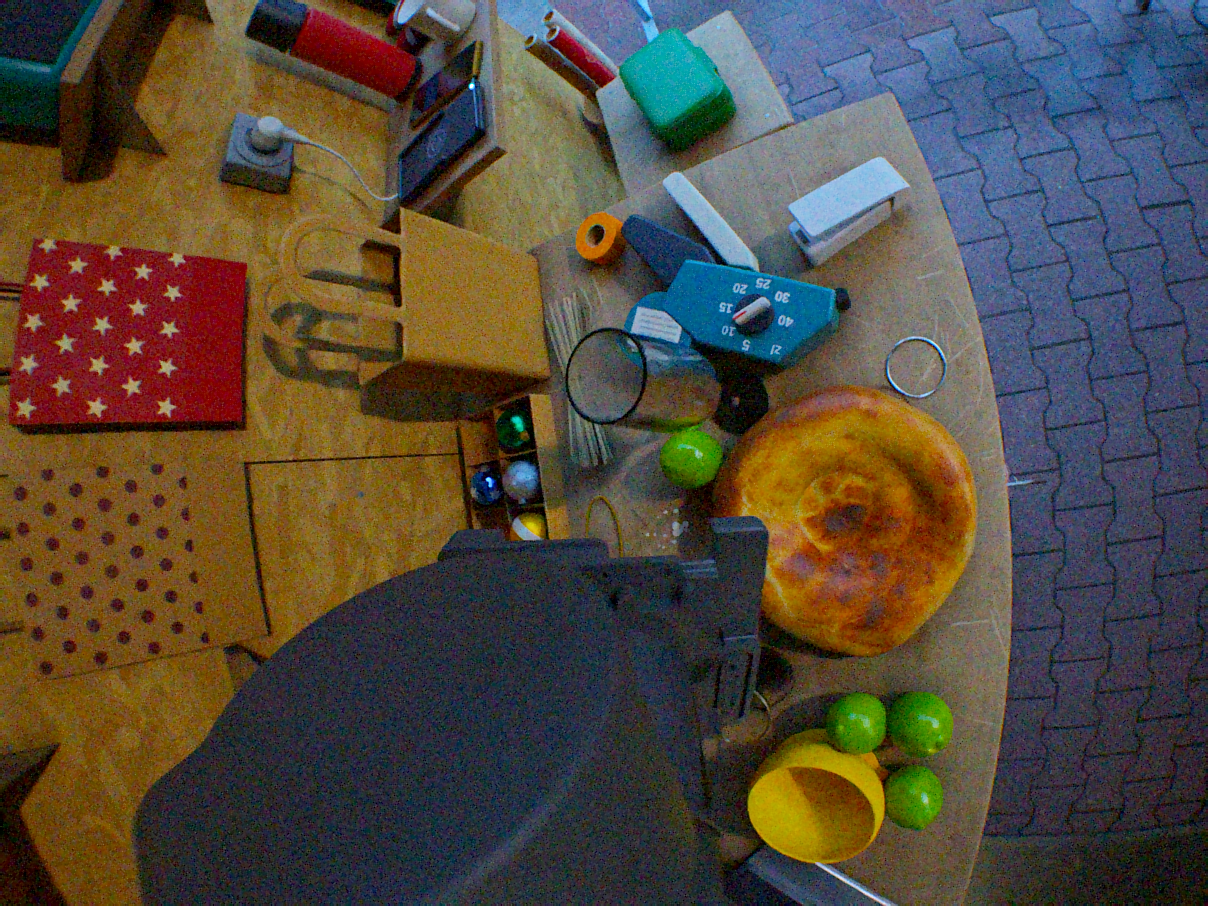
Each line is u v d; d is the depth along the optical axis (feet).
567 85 3.430
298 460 1.521
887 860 0.994
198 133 1.177
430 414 2.020
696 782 0.317
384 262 1.571
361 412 1.745
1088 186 2.057
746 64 1.832
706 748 1.419
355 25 1.735
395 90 1.732
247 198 1.371
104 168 0.906
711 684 0.486
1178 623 1.753
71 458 0.877
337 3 1.629
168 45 0.995
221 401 1.212
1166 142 1.483
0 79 0.408
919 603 0.918
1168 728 1.660
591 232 1.568
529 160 2.841
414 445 1.933
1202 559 1.656
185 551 1.071
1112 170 1.885
